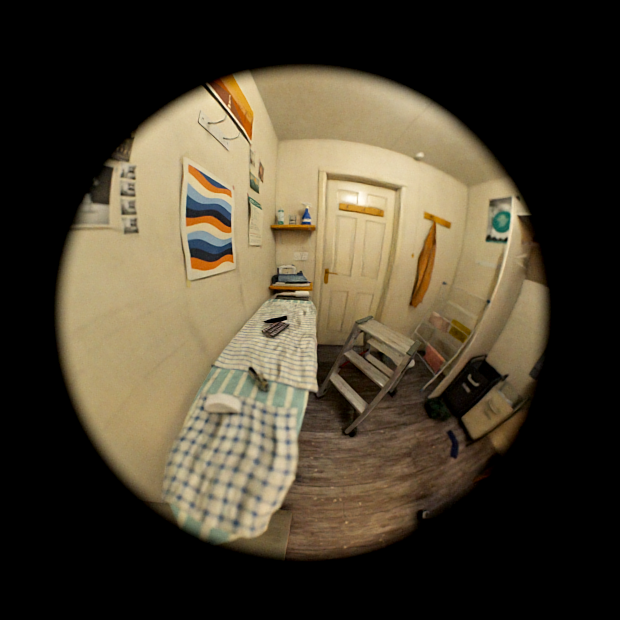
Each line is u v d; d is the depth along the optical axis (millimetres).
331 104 332
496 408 317
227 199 424
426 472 392
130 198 105
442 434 589
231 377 356
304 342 528
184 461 130
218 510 74
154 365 219
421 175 722
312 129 594
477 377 561
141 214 145
